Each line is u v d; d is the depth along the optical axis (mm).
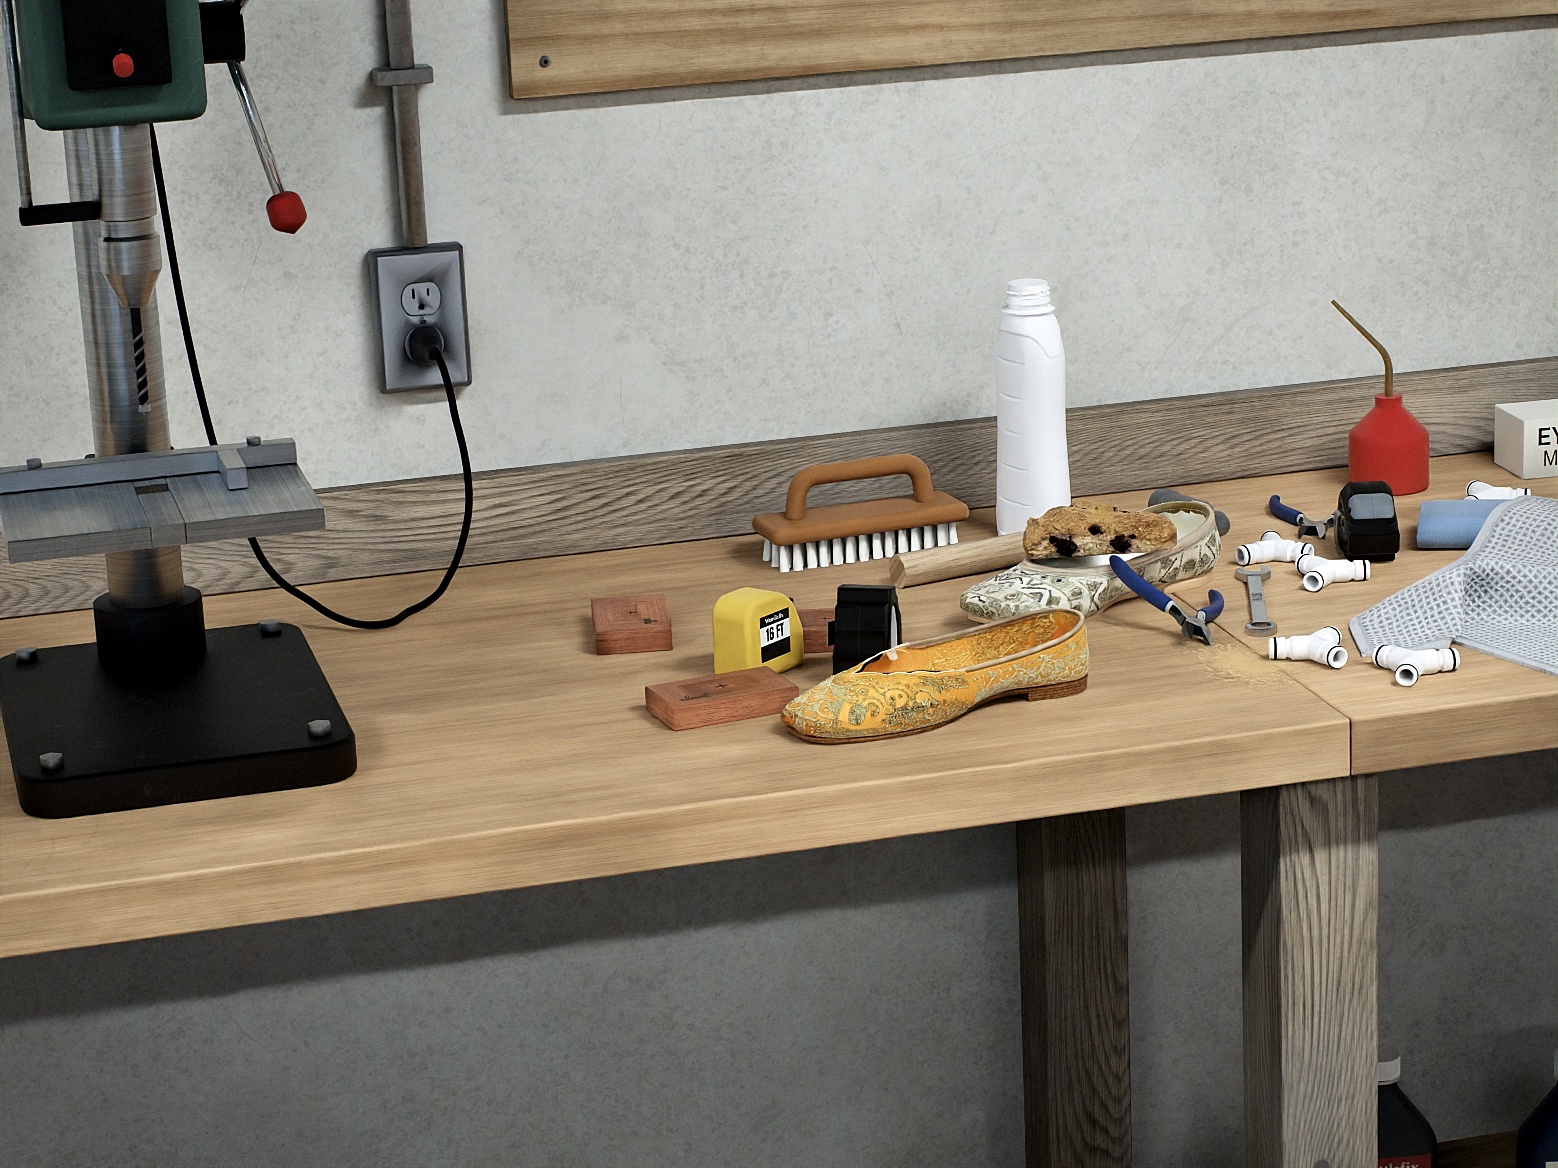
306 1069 3226
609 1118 3316
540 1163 3309
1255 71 3223
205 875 2418
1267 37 3198
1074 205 3210
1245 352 3289
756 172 3126
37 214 2533
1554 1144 3128
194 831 2490
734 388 3170
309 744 2569
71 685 2734
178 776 2541
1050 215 3207
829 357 3186
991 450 3223
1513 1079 3561
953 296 3202
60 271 2992
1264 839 2699
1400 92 3265
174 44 2482
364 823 2490
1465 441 3343
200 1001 3184
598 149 3085
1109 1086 3314
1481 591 2819
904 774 2539
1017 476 3091
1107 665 2765
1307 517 3156
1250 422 3282
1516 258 3337
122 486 2623
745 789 2523
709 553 3131
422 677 2816
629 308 3127
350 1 2998
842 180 3148
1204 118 3222
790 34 3083
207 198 3008
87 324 2717
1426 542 3028
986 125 3170
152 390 2732
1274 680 2709
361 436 3094
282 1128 3235
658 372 3149
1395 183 3286
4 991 3135
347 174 3034
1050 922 3255
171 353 3033
